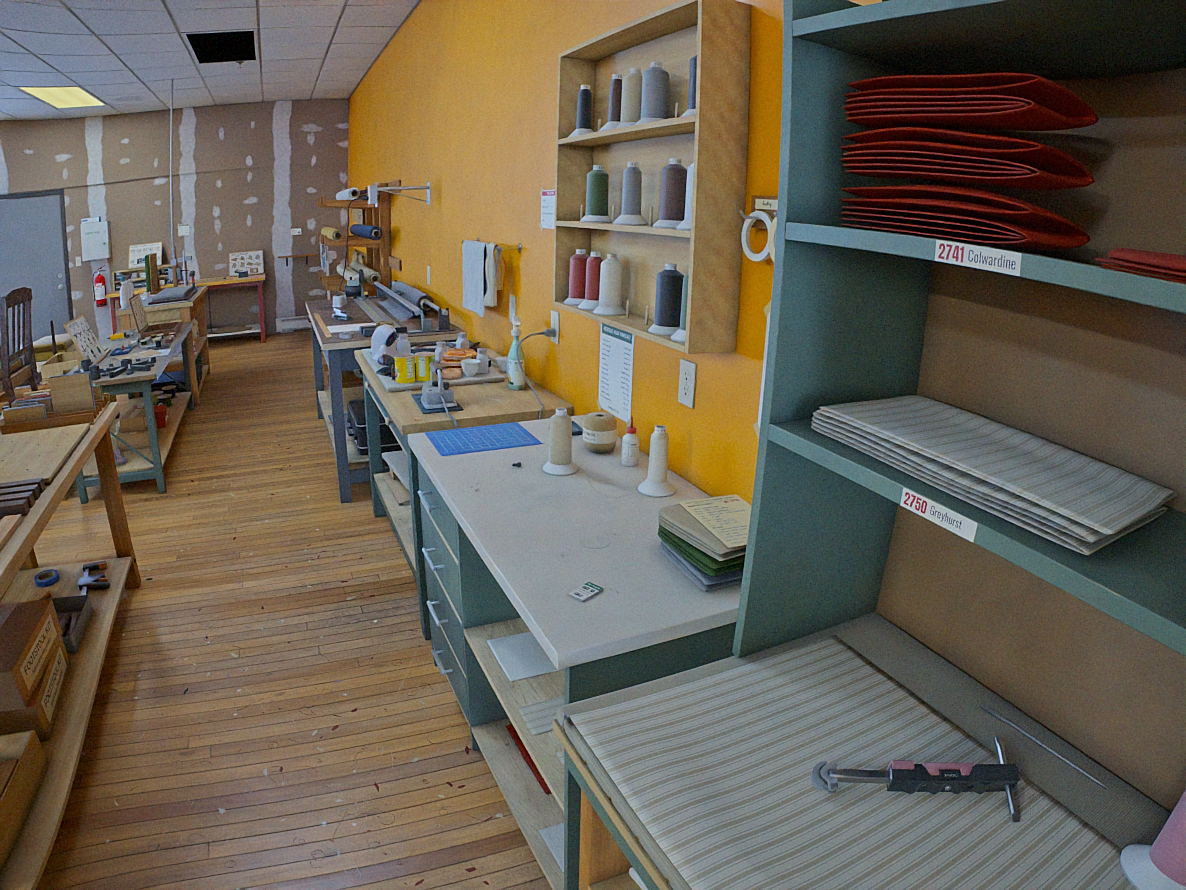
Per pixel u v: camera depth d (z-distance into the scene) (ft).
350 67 20.029
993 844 2.287
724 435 5.443
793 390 3.229
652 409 6.428
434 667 7.803
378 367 9.419
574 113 6.569
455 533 5.830
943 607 3.582
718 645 4.163
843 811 2.570
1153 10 1.606
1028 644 3.053
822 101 2.818
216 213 25.324
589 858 3.501
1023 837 2.295
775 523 3.442
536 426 7.310
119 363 12.086
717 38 4.322
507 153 9.185
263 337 25.975
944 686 3.338
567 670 3.741
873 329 3.346
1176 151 2.094
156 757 5.819
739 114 4.579
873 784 2.706
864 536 3.797
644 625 3.892
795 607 3.718
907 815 2.509
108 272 23.937
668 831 2.502
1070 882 2.058
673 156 5.499
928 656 3.606
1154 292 1.512
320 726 6.662
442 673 6.772
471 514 5.222
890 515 3.849
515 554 4.651
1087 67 2.199
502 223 9.654
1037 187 2.199
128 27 12.242
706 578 4.255
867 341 3.351
